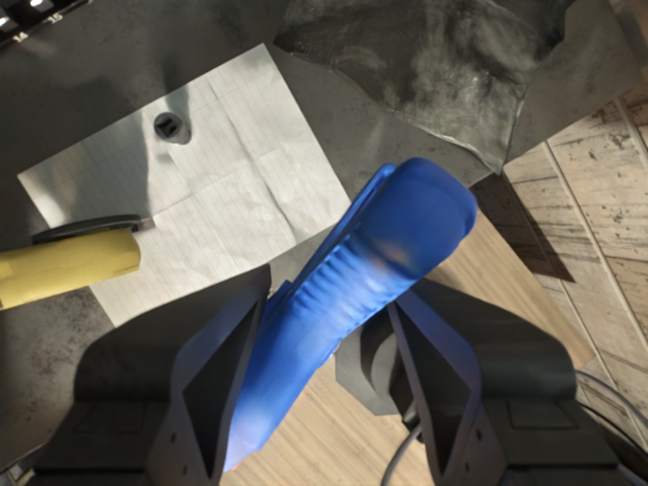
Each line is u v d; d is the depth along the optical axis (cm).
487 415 6.7
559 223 63.0
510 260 55.0
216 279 33.3
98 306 32.6
